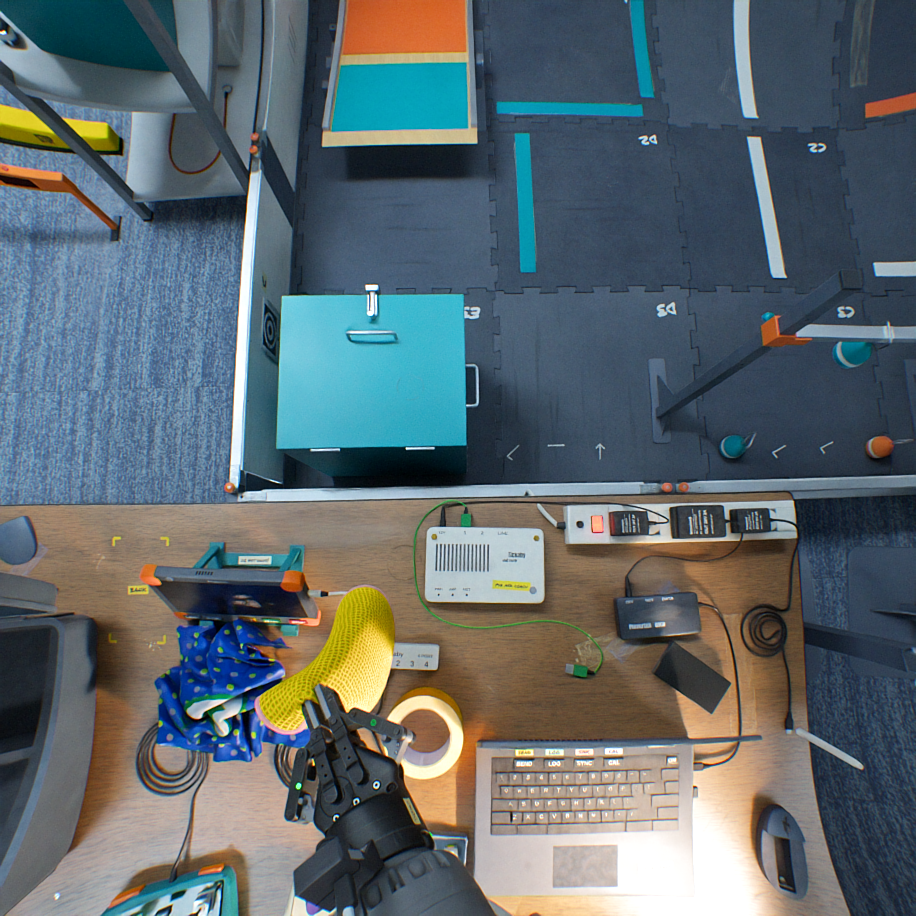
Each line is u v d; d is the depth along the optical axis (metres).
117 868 0.775
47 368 1.653
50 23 1.233
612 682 0.829
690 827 0.779
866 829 1.481
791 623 0.848
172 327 1.681
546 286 1.714
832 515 1.622
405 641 0.834
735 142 1.816
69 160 1.771
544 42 1.869
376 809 0.400
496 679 0.827
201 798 0.789
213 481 1.606
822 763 1.504
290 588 0.725
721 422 1.652
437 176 1.769
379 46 1.760
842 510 1.625
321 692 0.501
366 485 1.602
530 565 0.826
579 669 0.824
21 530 0.835
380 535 0.859
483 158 1.783
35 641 0.799
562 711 0.821
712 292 1.721
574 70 1.851
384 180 1.764
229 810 0.787
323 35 1.859
